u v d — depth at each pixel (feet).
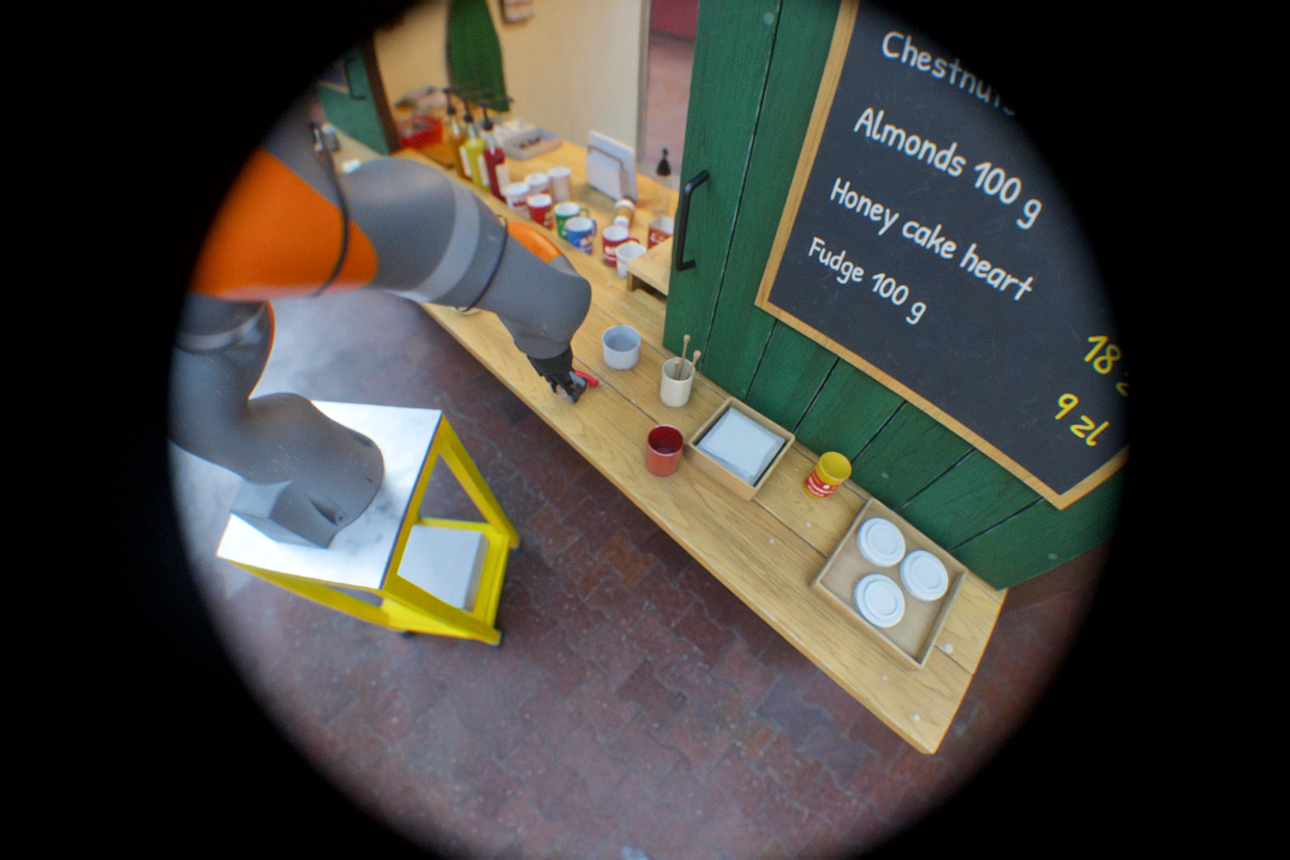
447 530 4.364
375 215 0.983
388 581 2.323
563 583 5.140
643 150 11.427
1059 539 1.731
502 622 4.834
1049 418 1.470
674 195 4.795
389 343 7.224
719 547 2.326
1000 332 1.445
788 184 1.742
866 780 4.020
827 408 2.373
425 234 1.161
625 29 8.574
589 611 4.966
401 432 2.794
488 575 4.447
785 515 2.453
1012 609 2.312
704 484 2.540
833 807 3.870
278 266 0.799
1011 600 2.282
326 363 6.908
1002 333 1.441
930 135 1.229
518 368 2.979
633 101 10.153
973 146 1.155
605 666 4.640
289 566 2.232
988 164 1.155
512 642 4.717
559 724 4.275
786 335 2.261
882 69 1.195
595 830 3.716
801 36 1.320
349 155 4.968
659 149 12.182
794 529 2.408
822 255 1.799
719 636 4.880
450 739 4.097
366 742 3.967
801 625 2.110
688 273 2.501
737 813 3.855
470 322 3.217
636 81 9.797
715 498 2.492
